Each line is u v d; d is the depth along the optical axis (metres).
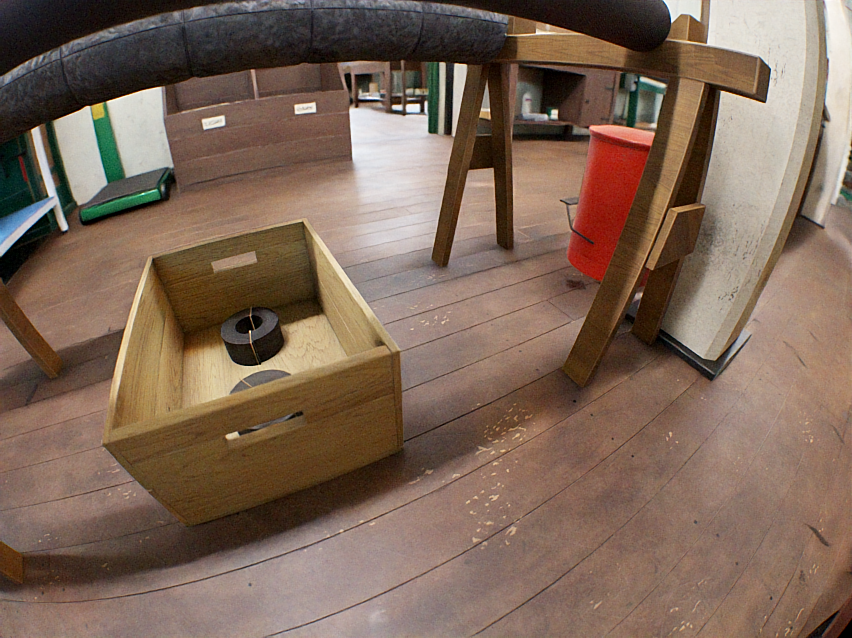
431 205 1.484
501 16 0.588
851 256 1.380
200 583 0.353
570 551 0.404
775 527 0.356
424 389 0.658
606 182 0.855
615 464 0.511
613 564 0.380
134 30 0.343
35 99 0.311
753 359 0.688
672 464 0.497
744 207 0.513
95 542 0.360
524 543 0.421
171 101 1.758
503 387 0.660
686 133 0.411
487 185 1.752
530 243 1.183
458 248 1.143
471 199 1.558
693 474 0.474
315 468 0.472
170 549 0.384
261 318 0.721
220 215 1.455
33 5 0.094
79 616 0.253
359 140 2.930
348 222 1.331
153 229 1.370
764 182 0.461
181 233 1.307
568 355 0.675
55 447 0.480
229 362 0.690
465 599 0.363
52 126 1.493
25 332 0.555
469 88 0.813
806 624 0.181
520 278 0.990
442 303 0.888
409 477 0.511
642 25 0.332
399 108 5.938
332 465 0.486
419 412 0.614
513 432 0.576
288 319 0.813
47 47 0.139
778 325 0.797
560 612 0.338
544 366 0.704
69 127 1.629
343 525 0.446
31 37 0.115
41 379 0.617
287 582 0.373
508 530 0.438
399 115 4.800
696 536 0.387
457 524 0.449
